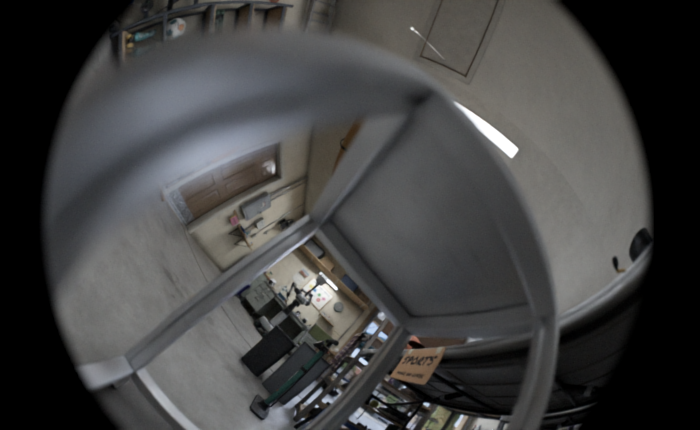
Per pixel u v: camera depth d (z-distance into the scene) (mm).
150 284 494
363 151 215
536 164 1124
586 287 836
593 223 690
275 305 3819
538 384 65
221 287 266
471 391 427
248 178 2845
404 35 1267
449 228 227
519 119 1050
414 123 186
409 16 1058
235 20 818
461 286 257
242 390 600
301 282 4399
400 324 389
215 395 382
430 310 345
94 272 143
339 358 1231
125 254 374
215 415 274
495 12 466
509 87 944
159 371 219
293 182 3788
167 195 1680
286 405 845
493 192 134
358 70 58
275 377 926
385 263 367
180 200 1919
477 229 197
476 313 253
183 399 217
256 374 927
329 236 402
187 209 2109
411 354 536
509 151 1267
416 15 1009
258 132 55
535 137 1007
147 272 517
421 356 473
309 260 4832
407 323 392
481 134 129
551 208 1149
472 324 240
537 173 1154
